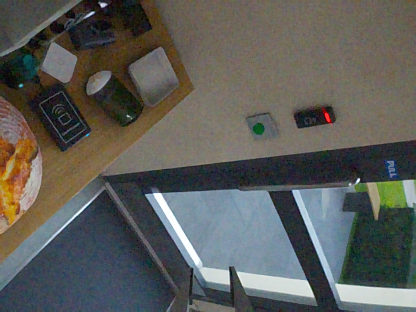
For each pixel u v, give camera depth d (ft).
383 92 2.915
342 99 3.127
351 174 3.554
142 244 6.525
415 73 2.695
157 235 6.253
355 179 3.375
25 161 1.770
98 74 2.382
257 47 3.226
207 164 4.501
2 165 1.632
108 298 5.793
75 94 2.419
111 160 2.600
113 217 6.049
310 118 3.310
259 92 3.492
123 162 5.398
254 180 4.267
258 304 5.958
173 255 6.399
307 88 3.225
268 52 3.203
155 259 6.746
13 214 1.761
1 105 1.789
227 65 3.489
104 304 5.717
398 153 3.169
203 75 3.701
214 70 3.598
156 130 4.584
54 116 2.231
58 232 5.223
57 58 2.281
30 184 1.801
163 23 3.247
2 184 1.645
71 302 5.253
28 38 0.780
